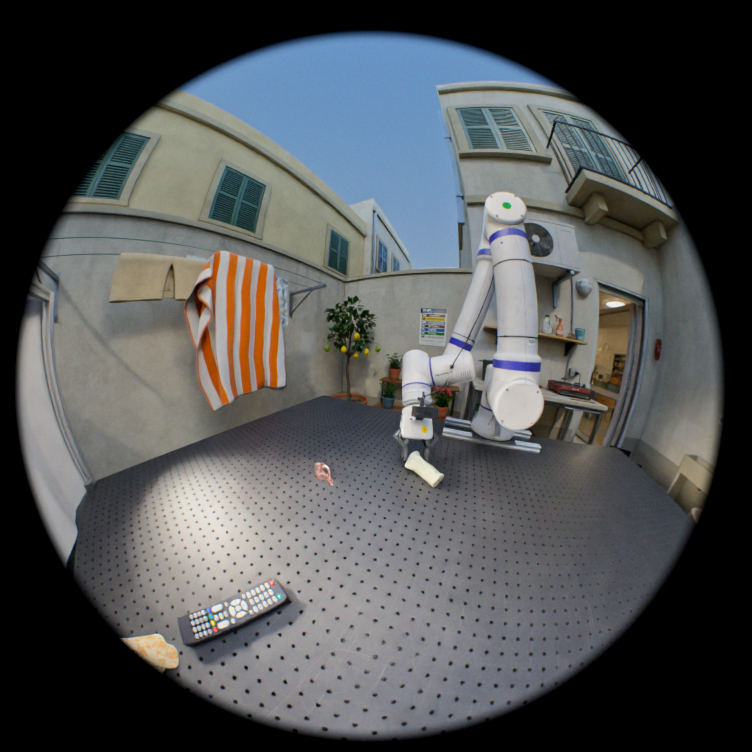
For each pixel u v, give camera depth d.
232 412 1.166
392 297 1.974
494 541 0.238
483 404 0.638
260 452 0.527
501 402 0.419
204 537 0.200
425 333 1.892
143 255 0.297
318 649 0.077
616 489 0.201
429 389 0.559
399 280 1.886
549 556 0.157
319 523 0.308
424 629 0.108
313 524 0.307
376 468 0.508
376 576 0.203
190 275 0.550
